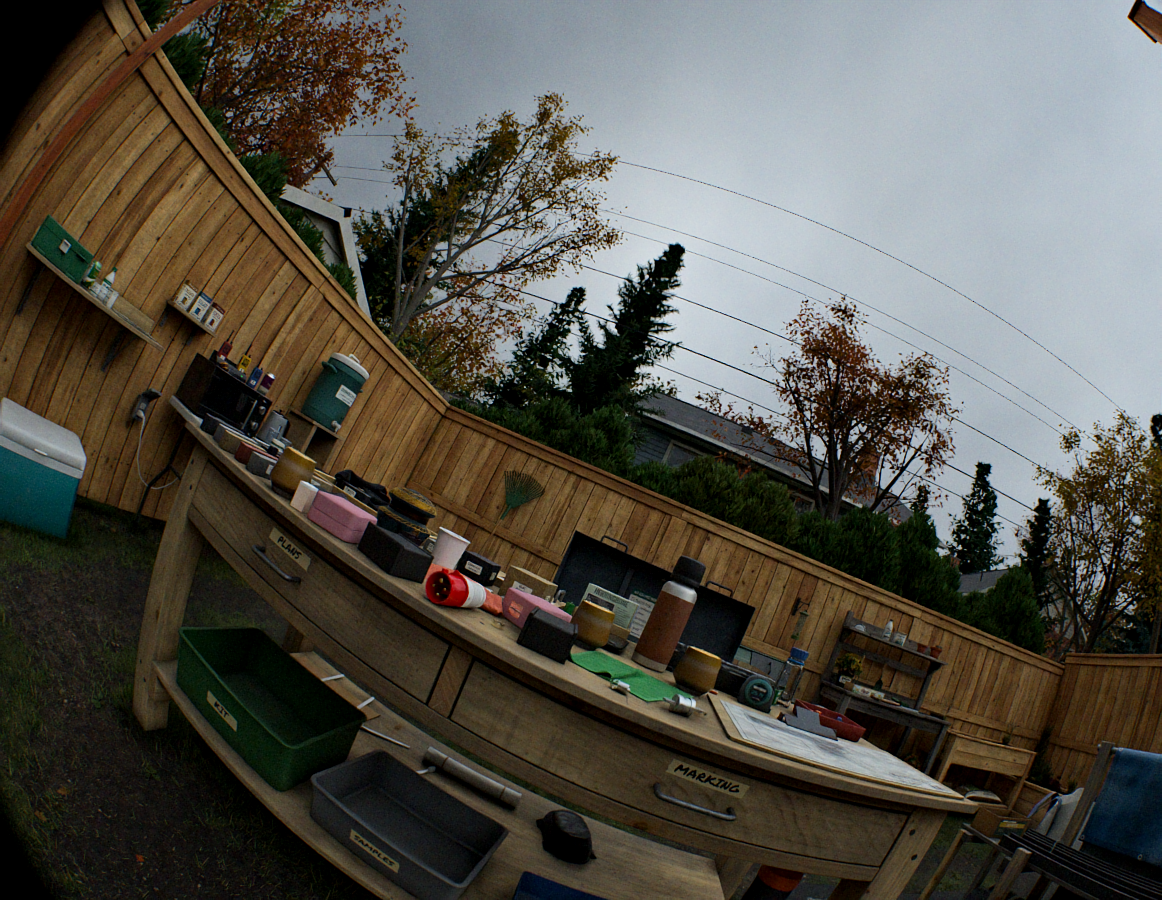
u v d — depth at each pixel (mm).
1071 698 3110
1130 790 619
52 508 592
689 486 4895
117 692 513
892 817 524
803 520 5046
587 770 562
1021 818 1068
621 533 3957
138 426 1232
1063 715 3106
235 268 1503
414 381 3560
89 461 945
